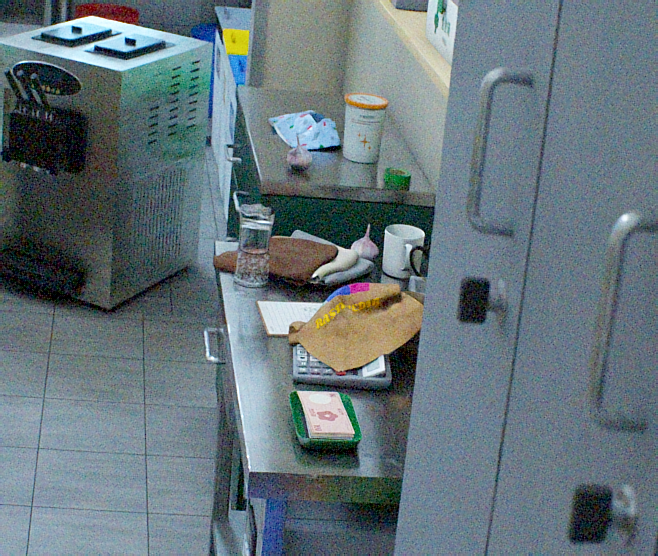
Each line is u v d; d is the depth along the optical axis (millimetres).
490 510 1079
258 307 2808
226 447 3206
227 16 6338
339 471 2249
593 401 768
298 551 2370
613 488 822
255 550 2583
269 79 4588
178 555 3492
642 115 805
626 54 834
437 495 1249
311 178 3214
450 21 2289
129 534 3550
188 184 5089
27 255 4912
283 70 4585
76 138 4692
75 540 3490
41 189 4826
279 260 2976
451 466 1206
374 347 2602
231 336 2674
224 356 2881
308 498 2242
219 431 3192
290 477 2227
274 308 2812
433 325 1298
